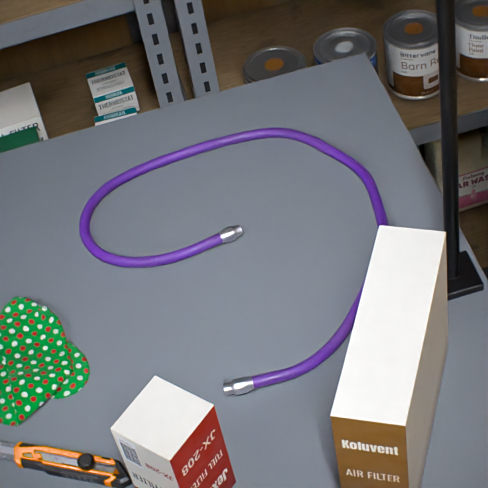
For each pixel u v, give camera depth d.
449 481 1.229
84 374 1.393
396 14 2.018
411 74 1.995
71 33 2.214
